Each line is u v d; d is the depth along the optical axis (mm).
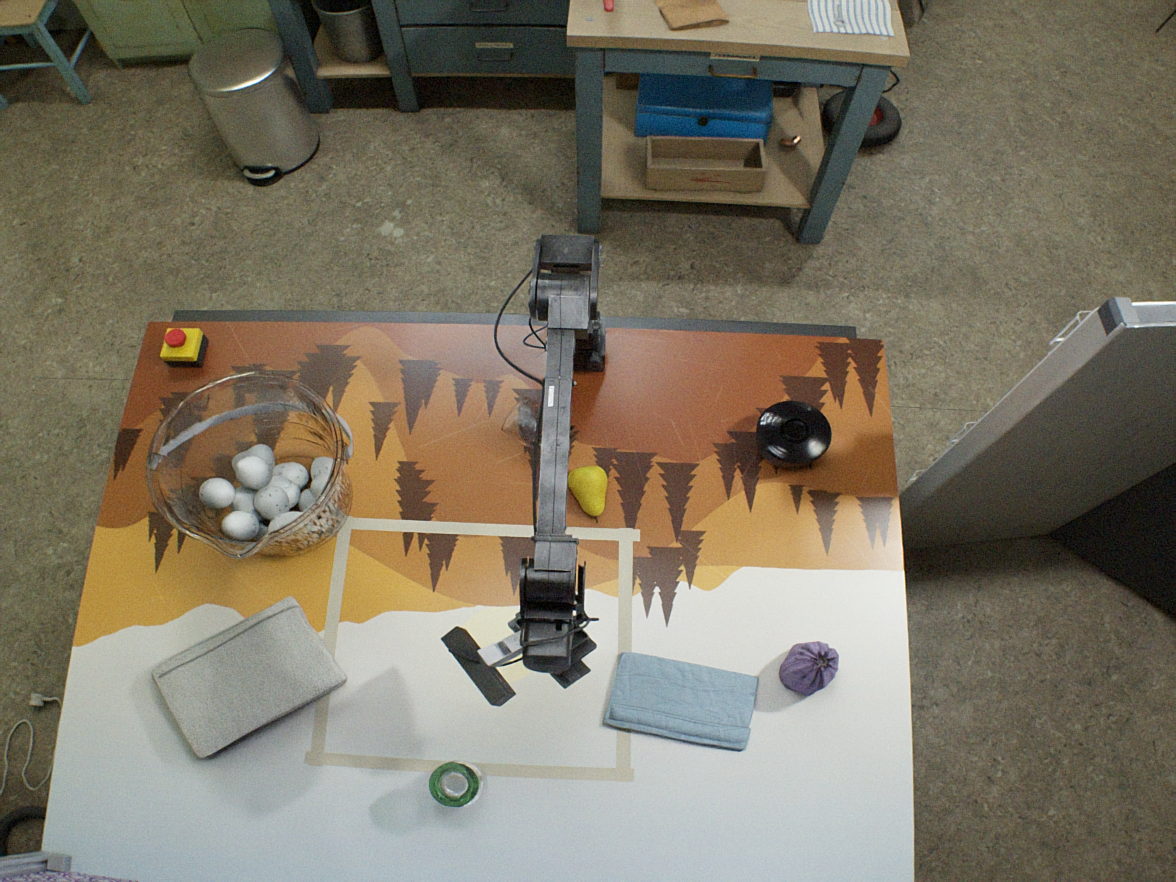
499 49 2628
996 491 1817
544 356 1721
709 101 2498
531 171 2822
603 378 1704
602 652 1509
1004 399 1434
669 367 1713
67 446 2461
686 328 1748
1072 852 2039
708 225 2740
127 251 2721
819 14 1929
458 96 2954
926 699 2197
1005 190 2814
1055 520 2156
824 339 1737
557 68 2705
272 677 1428
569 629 1112
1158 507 1910
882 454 1646
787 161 2598
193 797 1408
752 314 2619
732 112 2482
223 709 1405
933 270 2685
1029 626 2265
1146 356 1177
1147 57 3100
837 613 1533
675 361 1717
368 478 1627
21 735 2144
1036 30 3135
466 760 1440
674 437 1658
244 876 1360
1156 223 2778
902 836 1387
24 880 1221
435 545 1580
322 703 1473
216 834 1385
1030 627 2264
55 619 2266
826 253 2704
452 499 1612
